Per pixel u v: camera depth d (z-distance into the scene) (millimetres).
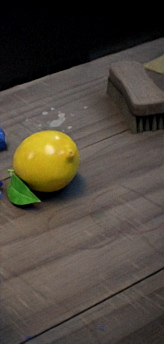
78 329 568
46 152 693
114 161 784
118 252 648
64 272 631
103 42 81
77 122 869
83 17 77
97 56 2947
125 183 745
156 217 689
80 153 805
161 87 935
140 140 819
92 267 633
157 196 720
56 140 698
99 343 553
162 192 725
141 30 78
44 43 84
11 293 612
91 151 807
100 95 928
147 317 573
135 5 74
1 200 737
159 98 816
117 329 564
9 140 844
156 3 72
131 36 79
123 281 613
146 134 830
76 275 626
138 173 760
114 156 794
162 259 634
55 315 584
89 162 787
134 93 831
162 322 566
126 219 691
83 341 556
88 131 847
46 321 579
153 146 806
